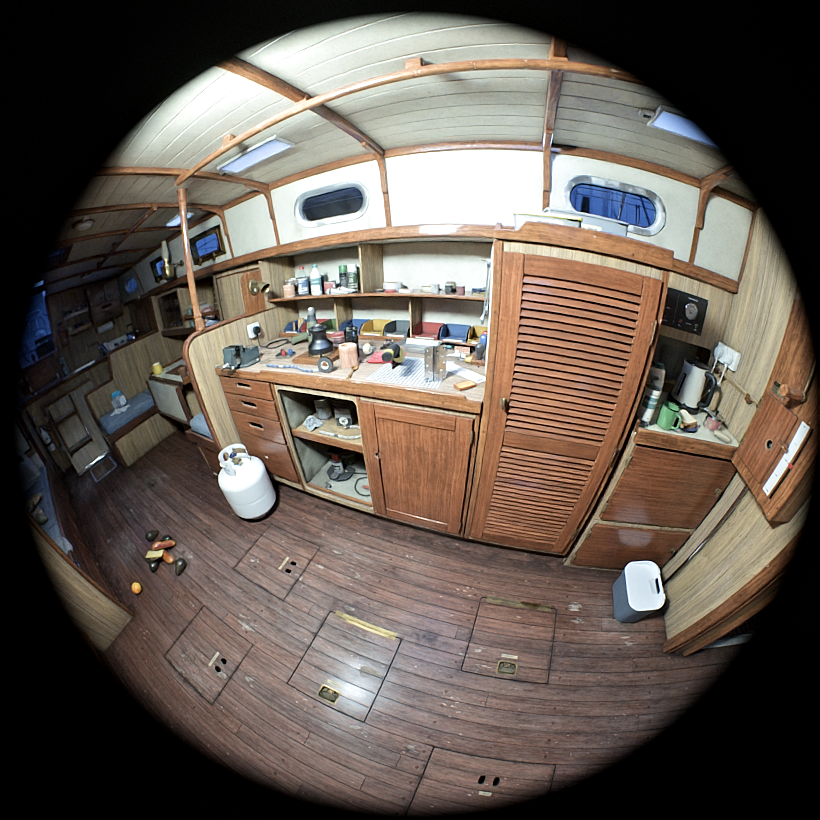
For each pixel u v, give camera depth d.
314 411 1.650
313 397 1.543
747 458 0.552
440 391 1.040
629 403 0.766
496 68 0.322
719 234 0.606
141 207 0.780
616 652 0.794
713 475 0.729
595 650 0.833
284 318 1.858
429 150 0.866
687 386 0.888
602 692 0.655
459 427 1.035
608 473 0.922
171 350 2.483
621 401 0.775
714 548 0.705
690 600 0.728
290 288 1.644
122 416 1.734
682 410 0.861
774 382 0.448
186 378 1.699
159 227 1.205
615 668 0.730
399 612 1.117
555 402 0.869
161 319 2.249
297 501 1.710
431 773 0.483
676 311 0.891
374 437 1.200
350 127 0.670
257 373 1.261
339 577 1.270
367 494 1.609
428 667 0.885
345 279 1.653
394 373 1.185
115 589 0.892
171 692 0.566
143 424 1.965
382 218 1.144
